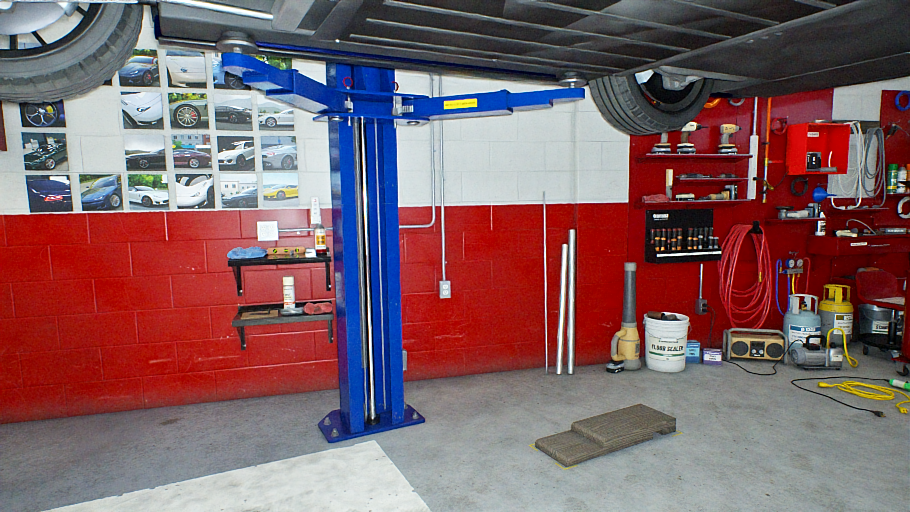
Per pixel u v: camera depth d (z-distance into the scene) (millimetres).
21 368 2986
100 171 2981
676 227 3970
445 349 3625
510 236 3658
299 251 3271
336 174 2652
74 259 2995
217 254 3186
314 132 3253
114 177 2987
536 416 2971
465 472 2375
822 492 2168
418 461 2482
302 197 3277
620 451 2546
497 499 2157
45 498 2222
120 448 2667
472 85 3476
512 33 1634
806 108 4164
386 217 2721
